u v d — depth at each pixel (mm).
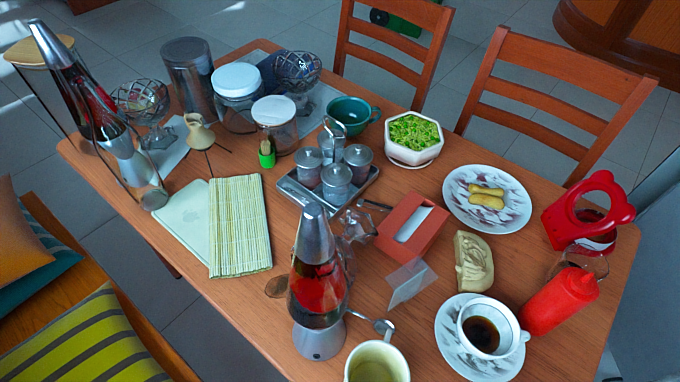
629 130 2125
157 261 1528
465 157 909
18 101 2156
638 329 1147
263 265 698
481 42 2708
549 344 630
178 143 913
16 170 1822
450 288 690
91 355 803
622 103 947
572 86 2386
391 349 525
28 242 894
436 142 865
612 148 2026
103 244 1573
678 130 2135
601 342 634
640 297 1142
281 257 723
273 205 802
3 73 2325
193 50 845
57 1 2952
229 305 660
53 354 798
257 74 859
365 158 786
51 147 1927
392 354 531
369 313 657
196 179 841
